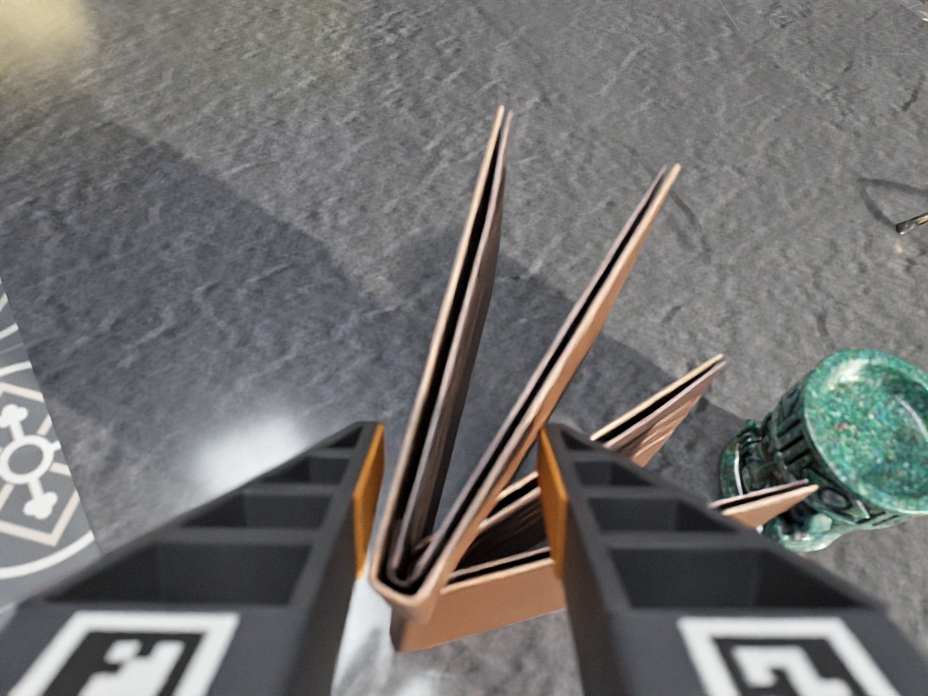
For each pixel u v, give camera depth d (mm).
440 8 430
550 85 400
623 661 71
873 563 262
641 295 321
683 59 429
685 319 316
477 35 419
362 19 415
